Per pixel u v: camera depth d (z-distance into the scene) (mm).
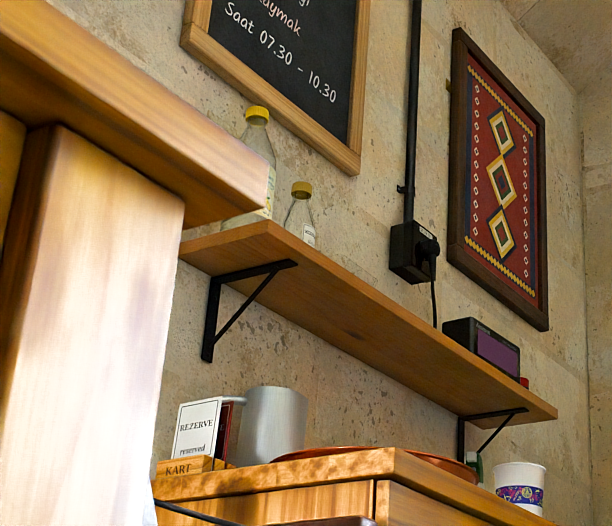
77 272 369
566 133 3082
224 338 1682
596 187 3076
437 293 2278
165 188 419
